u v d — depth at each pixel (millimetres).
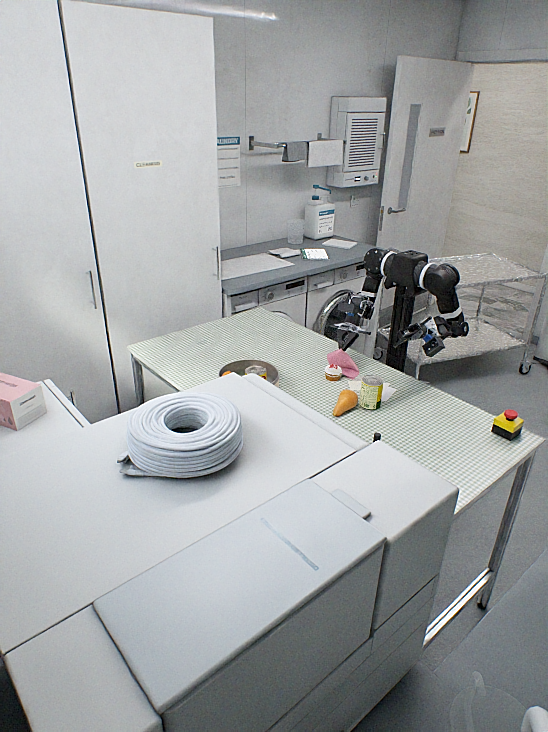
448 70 3795
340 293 3294
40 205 1928
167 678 469
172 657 486
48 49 1762
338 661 661
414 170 3937
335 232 3900
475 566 2218
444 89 3843
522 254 5314
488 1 3758
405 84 3504
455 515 1365
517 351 4108
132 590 550
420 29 3692
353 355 2169
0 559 593
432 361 3395
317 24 3120
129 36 1912
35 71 1761
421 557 715
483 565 2223
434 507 683
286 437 814
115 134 2009
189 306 2541
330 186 3689
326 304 3257
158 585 557
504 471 1514
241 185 3193
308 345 2247
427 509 678
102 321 2267
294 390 1904
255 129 3110
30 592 555
